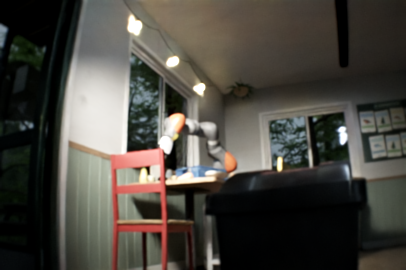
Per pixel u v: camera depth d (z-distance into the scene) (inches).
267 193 21.04
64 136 79.47
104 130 95.92
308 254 19.89
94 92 93.05
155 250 113.48
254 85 199.75
